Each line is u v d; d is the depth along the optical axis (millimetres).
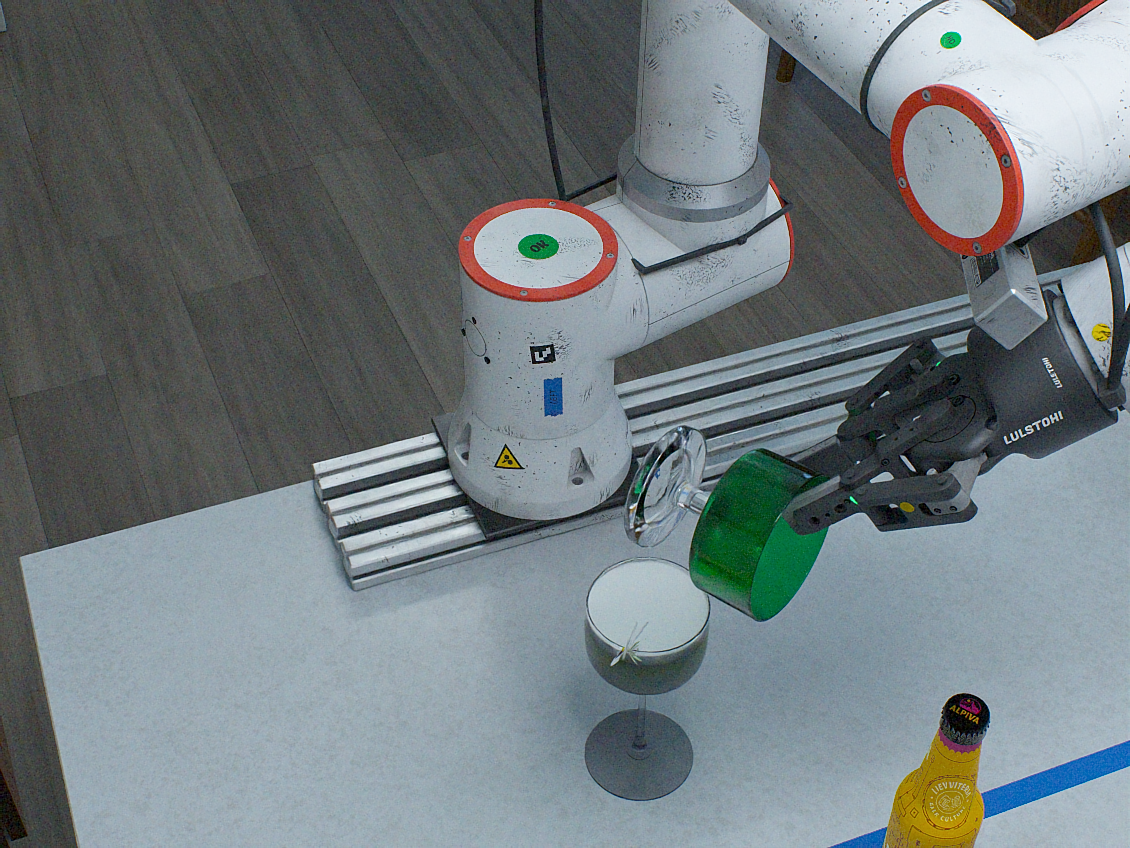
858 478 864
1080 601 1311
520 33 3288
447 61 3215
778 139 3034
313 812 1173
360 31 3293
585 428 1292
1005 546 1351
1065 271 1553
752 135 1221
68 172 2959
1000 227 733
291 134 3042
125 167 2970
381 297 2716
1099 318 798
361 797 1182
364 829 1163
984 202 735
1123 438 1440
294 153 3000
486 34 3285
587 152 3003
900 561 1340
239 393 2555
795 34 811
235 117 3080
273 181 2940
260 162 2980
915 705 1240
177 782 1190
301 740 1216
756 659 1270
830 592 1317
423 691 1248
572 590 1318
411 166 2972
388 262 2780
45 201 2899
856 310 2697
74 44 3261
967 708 959
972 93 720
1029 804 1178
